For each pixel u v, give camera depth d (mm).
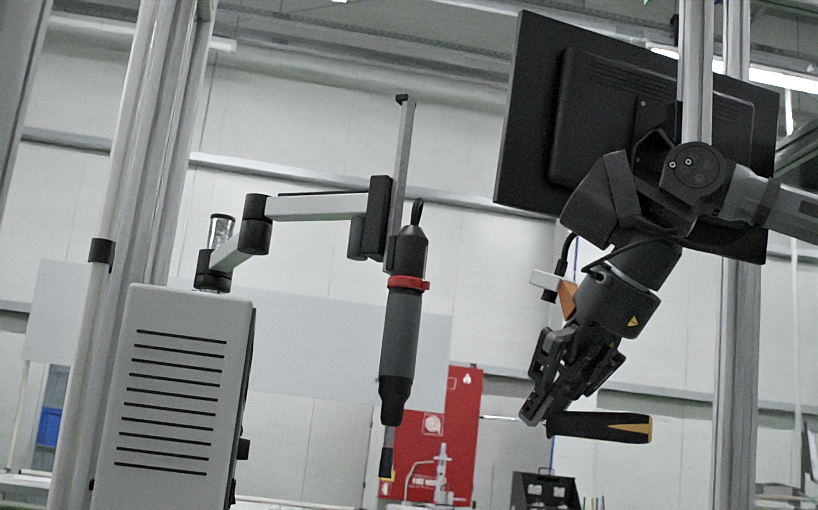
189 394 1105
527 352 7229
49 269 4971
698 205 877
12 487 3827
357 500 6756
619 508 7091
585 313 871
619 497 7110
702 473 7271
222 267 1413
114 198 1527
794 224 846
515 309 7287
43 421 5737
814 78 5673
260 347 5086
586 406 6680
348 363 5154
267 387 5046
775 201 848
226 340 1127
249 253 1268
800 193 847
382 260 1177
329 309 5200
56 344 4894
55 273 4972
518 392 7147
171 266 6881
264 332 5107
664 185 859
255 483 6653
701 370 7458
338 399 5101
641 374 7358
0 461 6370
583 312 873
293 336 5131
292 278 7025
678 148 866
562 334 864
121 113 1556
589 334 877
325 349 5148
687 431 7325
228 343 1127
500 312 7260
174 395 1101
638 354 7390
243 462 6670
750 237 855
